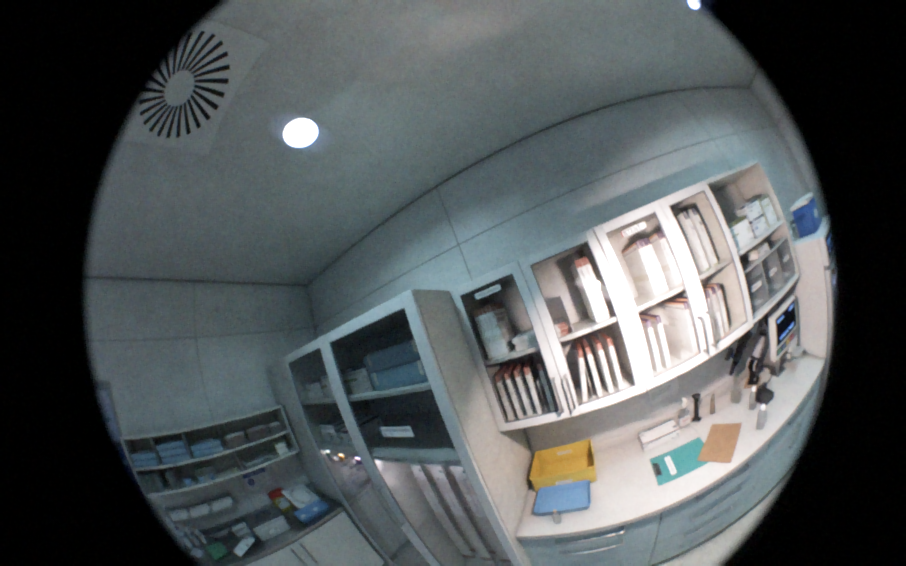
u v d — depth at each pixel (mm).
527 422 894
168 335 722
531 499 876
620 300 752
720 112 514
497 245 1358
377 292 1763
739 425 379
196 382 858
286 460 1269
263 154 685
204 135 360
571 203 1167
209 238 874
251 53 217
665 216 655
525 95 911
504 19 443
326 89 570
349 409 954
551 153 1204
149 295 584
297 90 501
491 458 793
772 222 330
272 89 427
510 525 662
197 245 832
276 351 1680
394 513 865
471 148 1268
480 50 603
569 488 832
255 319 1581
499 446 894
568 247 843
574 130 1128
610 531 477
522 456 1071
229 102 334
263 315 1673
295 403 1247
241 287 1521
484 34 519
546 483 897
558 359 853
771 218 331
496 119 1065
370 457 910
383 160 1127
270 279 1770
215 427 848
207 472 541
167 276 767
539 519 702
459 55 615
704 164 730
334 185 1146
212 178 577
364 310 1828
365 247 1837
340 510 1046
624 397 723
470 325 1021
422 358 768
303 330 2042
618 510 525
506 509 701
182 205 529
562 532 560
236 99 351
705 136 674
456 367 858
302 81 476
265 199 944
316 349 1071
